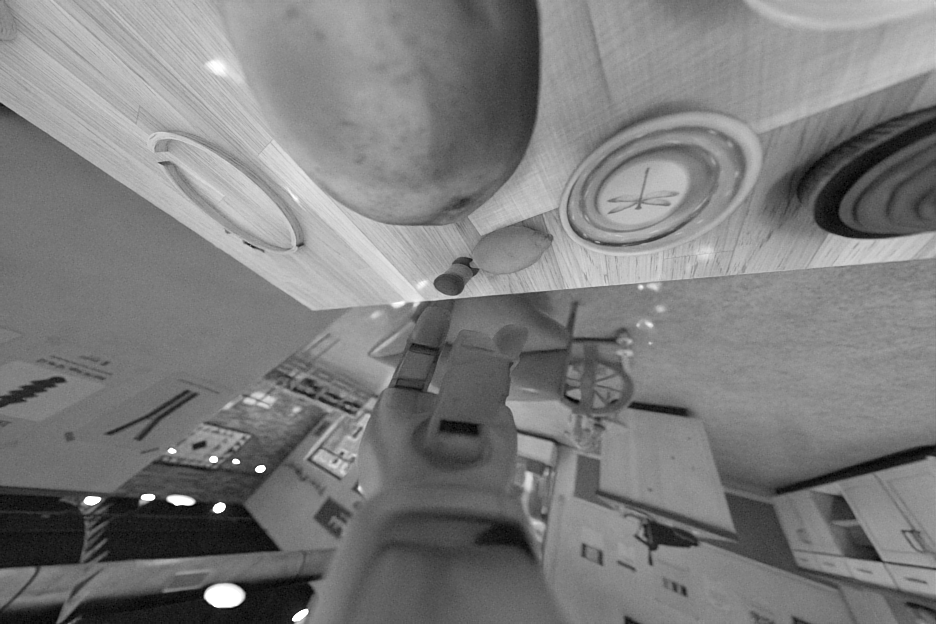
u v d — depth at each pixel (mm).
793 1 61
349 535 65
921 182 87
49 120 274
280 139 94
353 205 115
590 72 119
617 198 156
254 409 6818
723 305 1063
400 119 75
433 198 107
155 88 200
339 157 86
